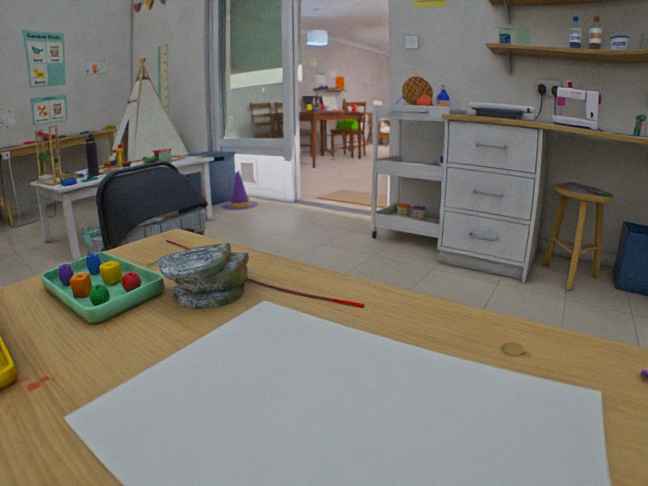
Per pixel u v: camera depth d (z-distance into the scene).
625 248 1.483
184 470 0.176
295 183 3.217
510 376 0.245
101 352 0.276
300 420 0.217
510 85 1.920
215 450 0.192
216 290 0.365
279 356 0.280
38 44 3.054
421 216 2.307
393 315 0.338
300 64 3.064
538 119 1.885
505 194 1.622
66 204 1.851
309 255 2.065
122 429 0.199
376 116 2.063
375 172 2.167
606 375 0.231
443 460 0.182
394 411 0.223
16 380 0.228
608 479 0.152
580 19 1.561
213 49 3.273
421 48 2.158
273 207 3.087
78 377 0.242
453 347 0.287
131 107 3.187
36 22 2.987
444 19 2.009
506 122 1.511
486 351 0.279
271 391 0.243
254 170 3.385
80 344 0.283
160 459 0.181
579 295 1.522
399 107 1.971
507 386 0.235
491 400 0.224
